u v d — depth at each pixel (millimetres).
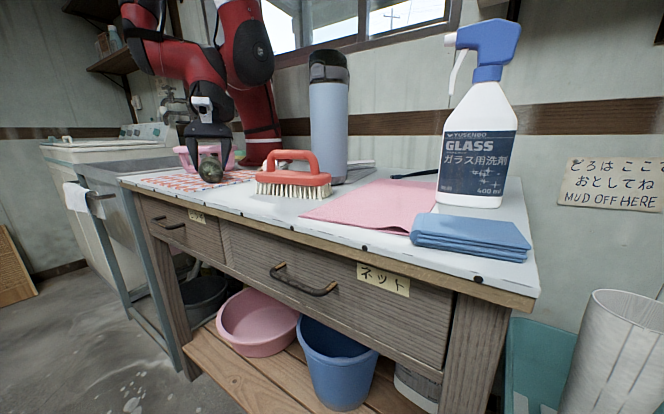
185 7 1163
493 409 826
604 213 547
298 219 339
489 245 227
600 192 538
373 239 272
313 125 502
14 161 1446
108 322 1256
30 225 1538
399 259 245
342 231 295
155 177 667
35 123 1486
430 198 421
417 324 284
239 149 1199
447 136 364
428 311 271
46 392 917
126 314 1271
